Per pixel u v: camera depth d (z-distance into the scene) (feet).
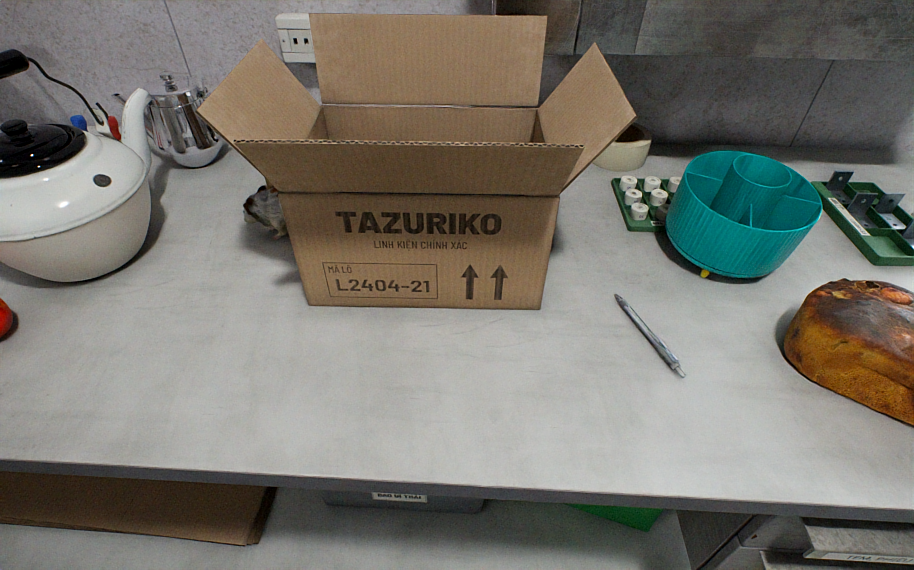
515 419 1.736
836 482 1.578
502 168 1.512
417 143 1.376
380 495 3.208
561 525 3.317
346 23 2.045
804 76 2.897
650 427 1.716
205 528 3.219
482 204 1.749
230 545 3.218
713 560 2.181
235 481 1.638
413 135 2.340
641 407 1.773
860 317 1.686
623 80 2.969
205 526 3.228
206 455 1.634
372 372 1.878
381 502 3.302
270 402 1.781
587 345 1.977
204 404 1.774
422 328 2.038
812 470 1.606
